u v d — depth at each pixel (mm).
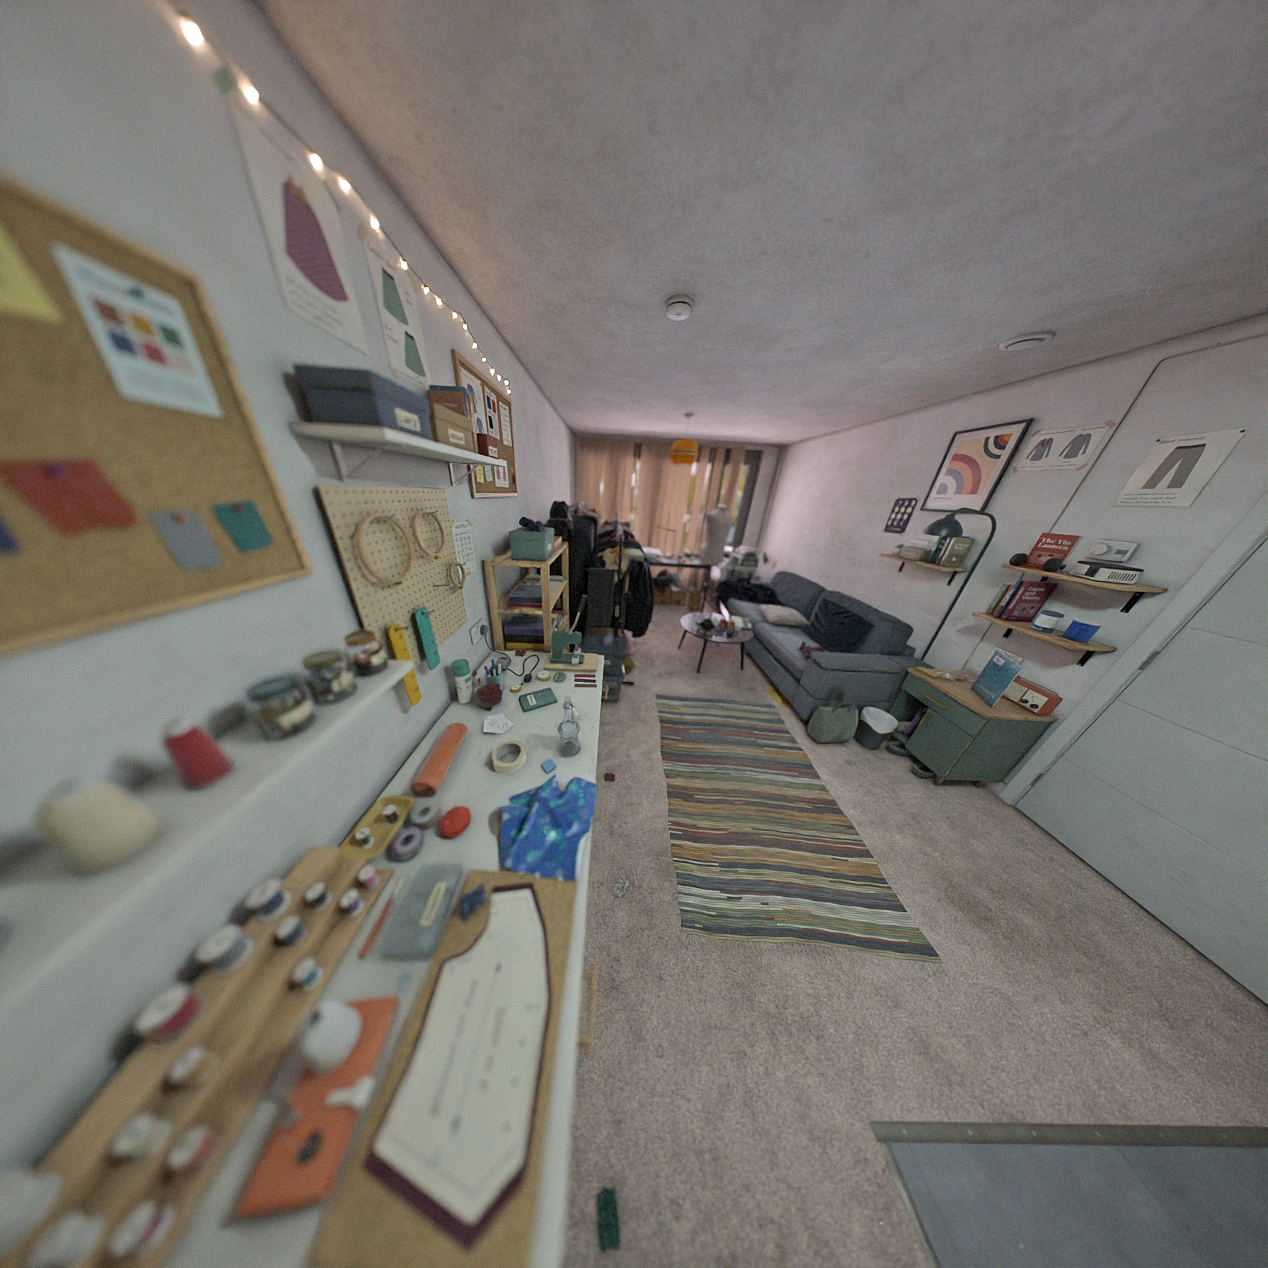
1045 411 1693
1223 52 511
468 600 1400
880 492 2722
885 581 2629
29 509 333
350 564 733
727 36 524
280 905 561
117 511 389
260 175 535
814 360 1692
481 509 1489
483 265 1104
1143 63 528
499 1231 366
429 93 624
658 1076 876
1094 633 1418
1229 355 1187
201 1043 445
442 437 849
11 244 316
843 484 3170
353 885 650
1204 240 849
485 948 588
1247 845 1111
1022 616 1685
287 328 591
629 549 2388
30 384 330
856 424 2970
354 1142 416
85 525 367
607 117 647
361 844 748
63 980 376
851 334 1414
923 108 604
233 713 535
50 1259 306
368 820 794
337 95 635
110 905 310
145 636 429
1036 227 839
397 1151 406
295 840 656
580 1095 842
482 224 930
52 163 343
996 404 1915
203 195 465
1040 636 1526
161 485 428
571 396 2593
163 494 431
